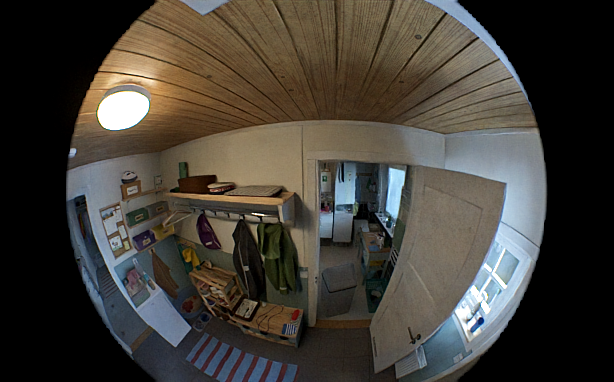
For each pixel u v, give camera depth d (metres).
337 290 1.481
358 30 0.162
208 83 0.332
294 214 1.147
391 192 2.443
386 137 0.933
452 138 0.717
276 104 0.664
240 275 1.337
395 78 0.329
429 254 0.682
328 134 1.002
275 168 1.113
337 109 0.739
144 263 0.949
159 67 0.136
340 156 1.005
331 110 0.763
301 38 0.207
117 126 0.143
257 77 0.374
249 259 1.167
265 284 1.392
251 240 1.210
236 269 1.298
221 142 1.147
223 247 1.384
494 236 0.202
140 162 1.021
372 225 2.761
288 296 1.379
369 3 0.077
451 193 0.536
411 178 1.517
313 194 1.092
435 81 0.250
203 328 1.083
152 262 1.063
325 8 0.111
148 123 0.414
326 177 3.412
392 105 0.566
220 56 0.219
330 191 3.462
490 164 0.352
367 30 0.156
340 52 0.255
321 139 1.017
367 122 0.925
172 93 0.292
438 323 0.339
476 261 0.273
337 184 3.214
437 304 0.441
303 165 1.075
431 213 0.729
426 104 0.440
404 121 0.783
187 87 0.303
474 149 0.488
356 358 0.877
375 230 2.593
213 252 1.439
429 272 0.631
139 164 1.008
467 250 0.361
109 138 0.228
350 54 0.258
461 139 0.611
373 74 0.339
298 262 1.252
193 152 1.223
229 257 1.399
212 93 0.411
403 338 0.573
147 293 0.610
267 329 1.063
